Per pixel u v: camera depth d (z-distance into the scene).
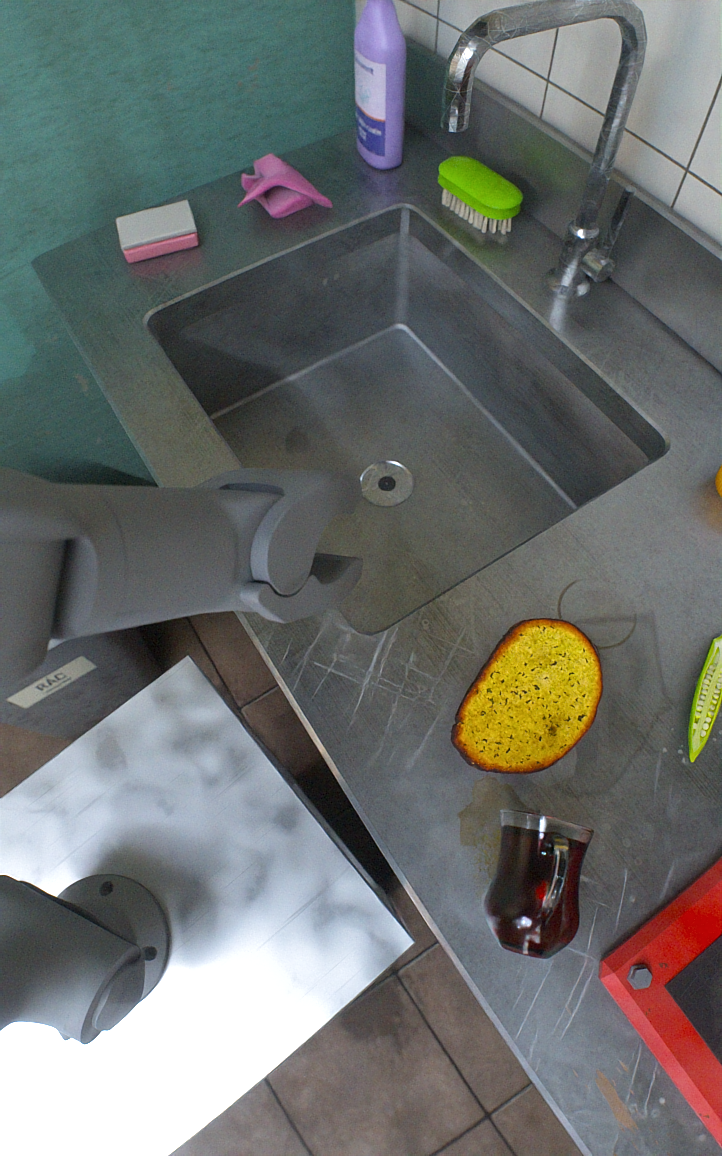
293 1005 0.455
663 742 0.480
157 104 0.795
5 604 0.209
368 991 1.123
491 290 0.723
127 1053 0.439
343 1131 1.018
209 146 0.885
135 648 1.171
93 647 1.031
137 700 0.559
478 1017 1.098
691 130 0.532
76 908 0.428
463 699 0.478
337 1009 0.454
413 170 0.799
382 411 0.880
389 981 1.128
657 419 0.615
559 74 0.616
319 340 0.884
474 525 0.799
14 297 0.897
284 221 0.755
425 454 0.848
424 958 1.145
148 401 0.635
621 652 0.513
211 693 0.561
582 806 0.462
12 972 0.324
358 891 0.490
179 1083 0.431
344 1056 1.074
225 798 0.522
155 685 0.565
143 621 0.281
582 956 0.418
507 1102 1.034
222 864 0.500
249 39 0.789
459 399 0.887
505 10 0.384
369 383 0.903
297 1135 1.015
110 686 1.193
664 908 0.418
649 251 0.633
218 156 0.906
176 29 0.729
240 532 0.314
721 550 0.552
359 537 0.794
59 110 0.732
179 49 0.752
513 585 0.540
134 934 0.458
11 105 0.694
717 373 0.641
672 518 0.566
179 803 0.521
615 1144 0.364
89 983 0.348
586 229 0.622
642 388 0.633
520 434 0.833
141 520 0.262
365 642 0.520
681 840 0.449
